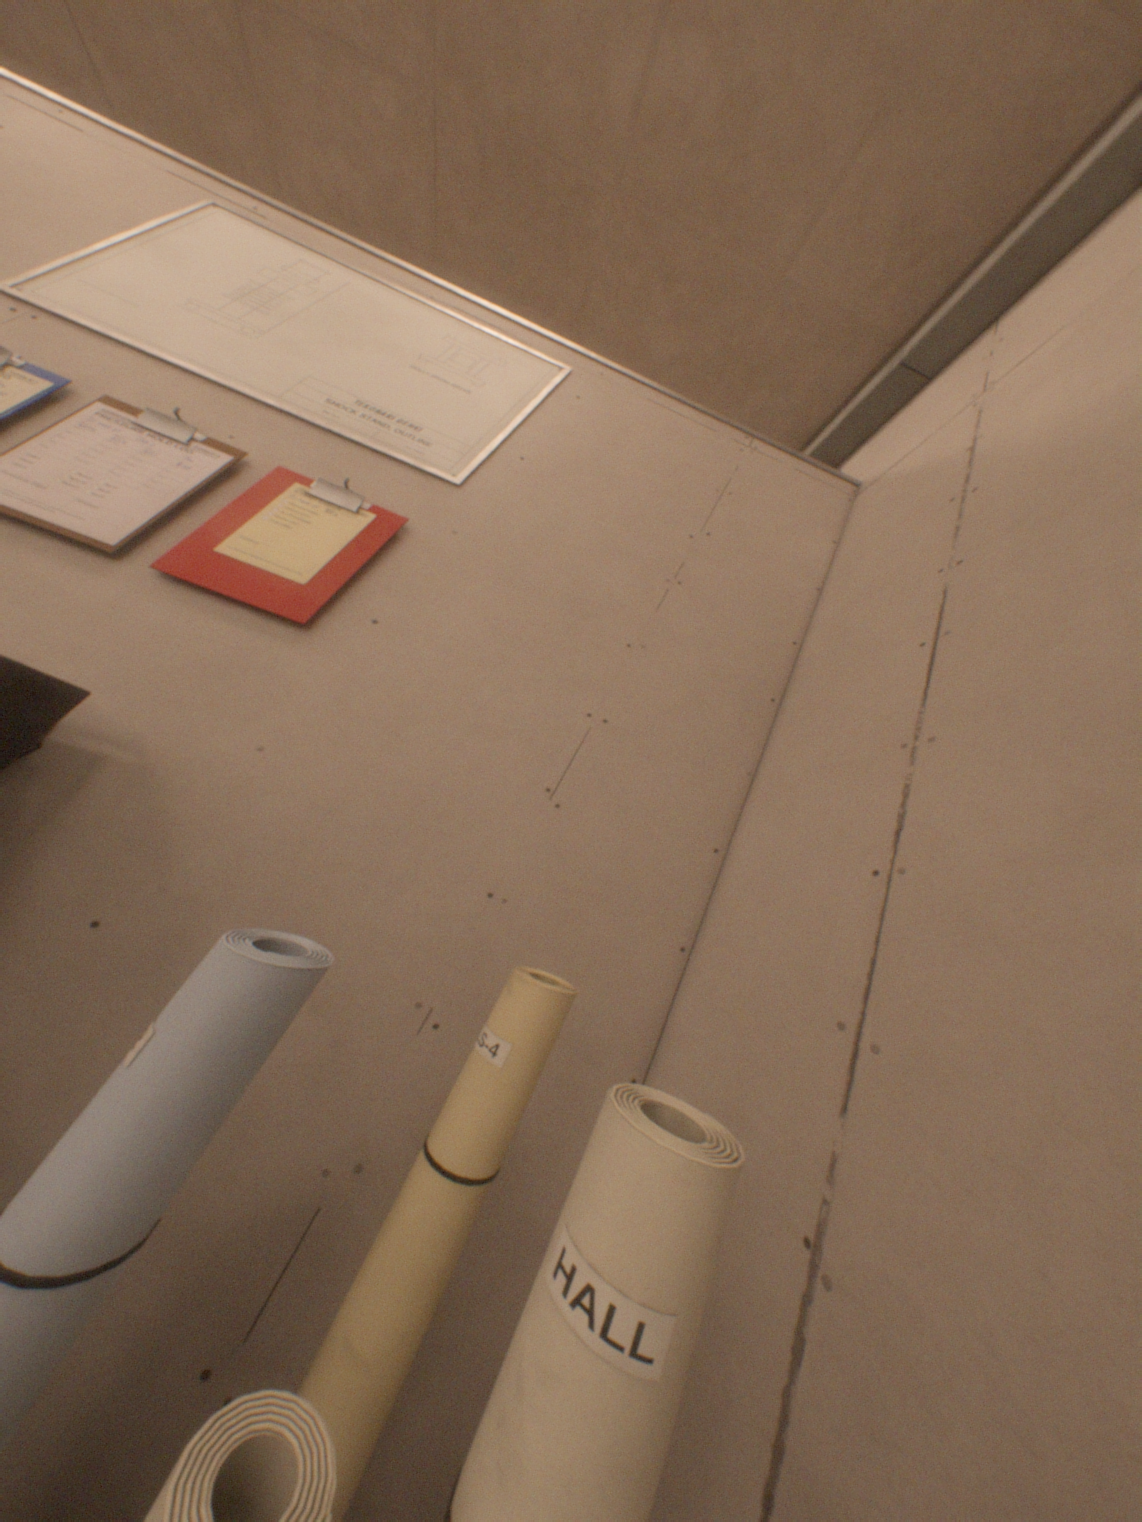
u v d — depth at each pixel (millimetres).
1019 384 778
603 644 816
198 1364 436
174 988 521
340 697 674
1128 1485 199
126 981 513
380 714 680
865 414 1260
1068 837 352
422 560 783
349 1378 270
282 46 1360
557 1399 151
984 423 805
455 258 1724
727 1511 304
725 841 747
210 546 683
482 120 1376
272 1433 151
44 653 599
